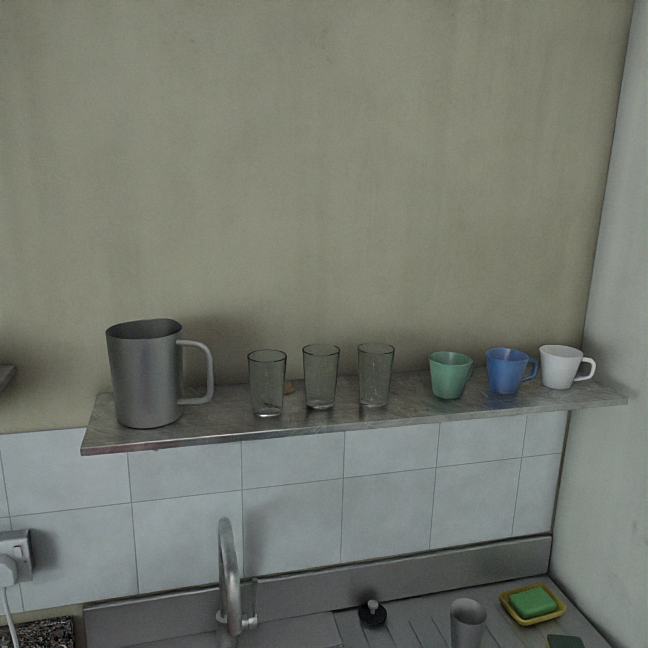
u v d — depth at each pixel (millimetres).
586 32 1007
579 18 997
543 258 1111
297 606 1173
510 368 979
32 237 878
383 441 1129
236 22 866
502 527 1267
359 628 1159
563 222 1100
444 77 967
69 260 900
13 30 800
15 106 825
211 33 862
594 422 1161
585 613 1216
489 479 1221
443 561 1237
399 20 924
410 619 1185
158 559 1078
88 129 856
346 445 1111
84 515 1017
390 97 954
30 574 980
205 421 871
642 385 1035
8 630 1031
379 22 917
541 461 1243
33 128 838
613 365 1102
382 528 1187
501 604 1232
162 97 869
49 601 1046
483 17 956
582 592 1222
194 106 884
